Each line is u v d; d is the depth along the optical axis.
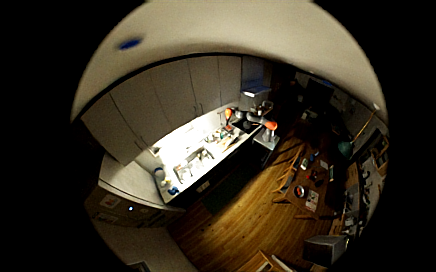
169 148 1.310
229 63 0.928
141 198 0.611
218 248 1.007
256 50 0.592
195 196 1.566
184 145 1.553
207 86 0.935
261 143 1.676
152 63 0.431
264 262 0.562
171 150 1.383
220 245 1.054
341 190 1.161
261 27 0.150
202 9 0.063
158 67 0.473
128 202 0.421
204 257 0.840
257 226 1.299
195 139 1.684
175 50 0.343
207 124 1.715
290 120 3.714
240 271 0.590
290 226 1.162
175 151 1.459
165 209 0.904
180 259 0.640
